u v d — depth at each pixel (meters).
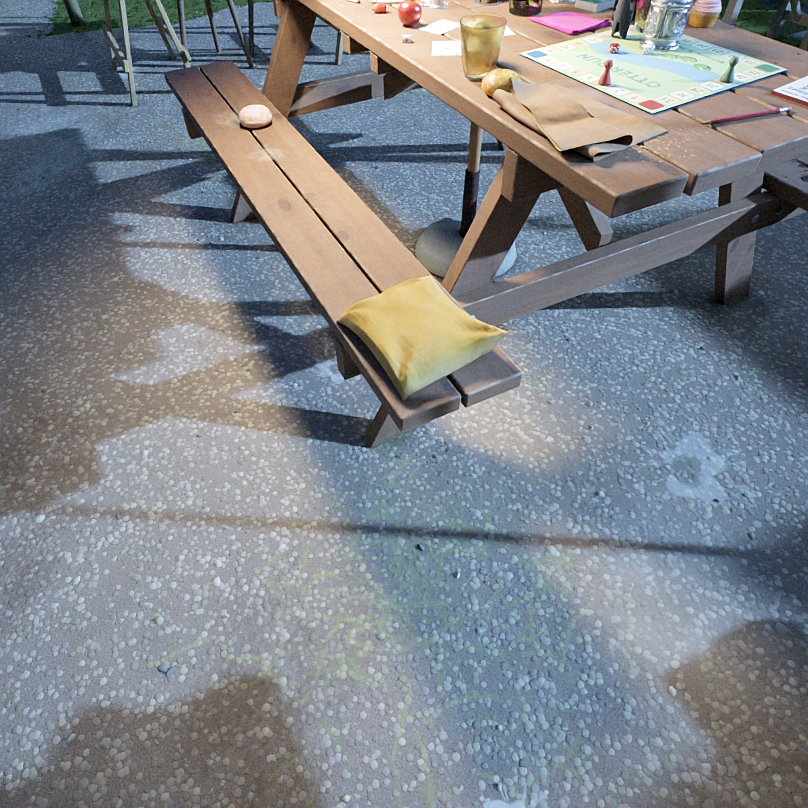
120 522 1.357
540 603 1.211
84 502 1.396
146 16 3.919
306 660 1.145
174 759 1.037
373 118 2.779
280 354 1.720
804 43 3.220
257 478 1.431
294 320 1.820
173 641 1.174
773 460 1.435
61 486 1.427
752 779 1.001
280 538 1.322
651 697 1.089
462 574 1.256
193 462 1.467
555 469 1.430
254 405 1.589
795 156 0.977
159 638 1.179
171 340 1.771
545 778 1.008
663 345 1.710
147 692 1.112
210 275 1.984
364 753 1.038
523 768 1.018
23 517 1.372
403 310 1.073
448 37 1.318
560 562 1.270
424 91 2.977
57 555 1.305
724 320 1.777
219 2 4.093
